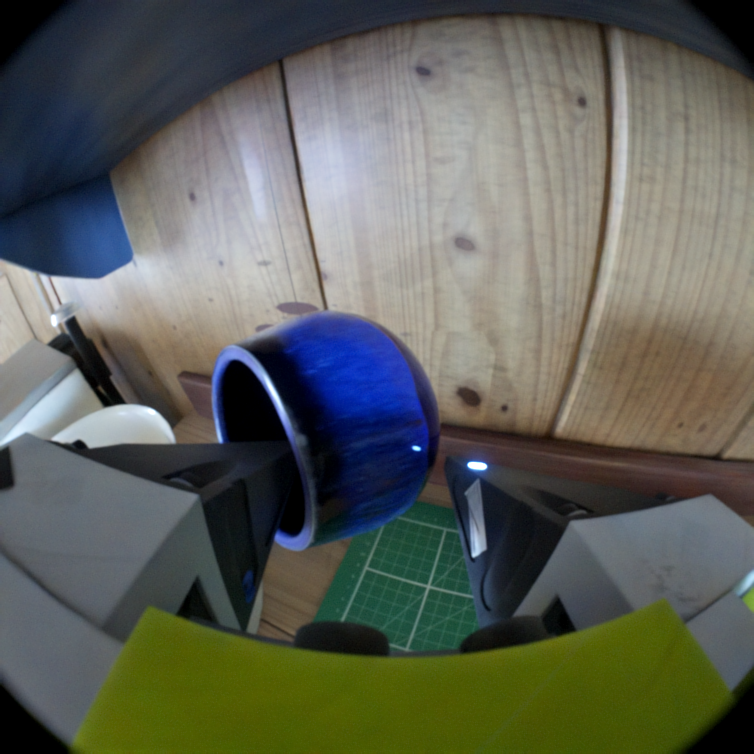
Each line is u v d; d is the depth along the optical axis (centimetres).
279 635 16.2
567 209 11.6
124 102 8.0
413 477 8.3
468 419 22.2
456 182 12.8
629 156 8.5
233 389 10.8
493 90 9.2
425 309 18.0
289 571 20.5
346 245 17.1
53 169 9.8
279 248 19.0
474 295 16.3
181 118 14.1
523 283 14.7
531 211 12.3
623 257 11.5
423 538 21.7
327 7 6.0
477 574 5.6
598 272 13.3
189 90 10.3
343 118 12.3
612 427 17.5
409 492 8.4
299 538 7.6
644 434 16.7
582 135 9.1
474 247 14.6
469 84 9.4
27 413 19.3
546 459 19.0
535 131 9.8
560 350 16.5
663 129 6.7
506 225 13.2
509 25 6.7
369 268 17.6
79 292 37.8
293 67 10.8
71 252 17.5
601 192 10.5
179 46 5.7
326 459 6.7
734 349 10.3
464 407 21.6
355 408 7.3
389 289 18.0
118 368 48.9
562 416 19.0
